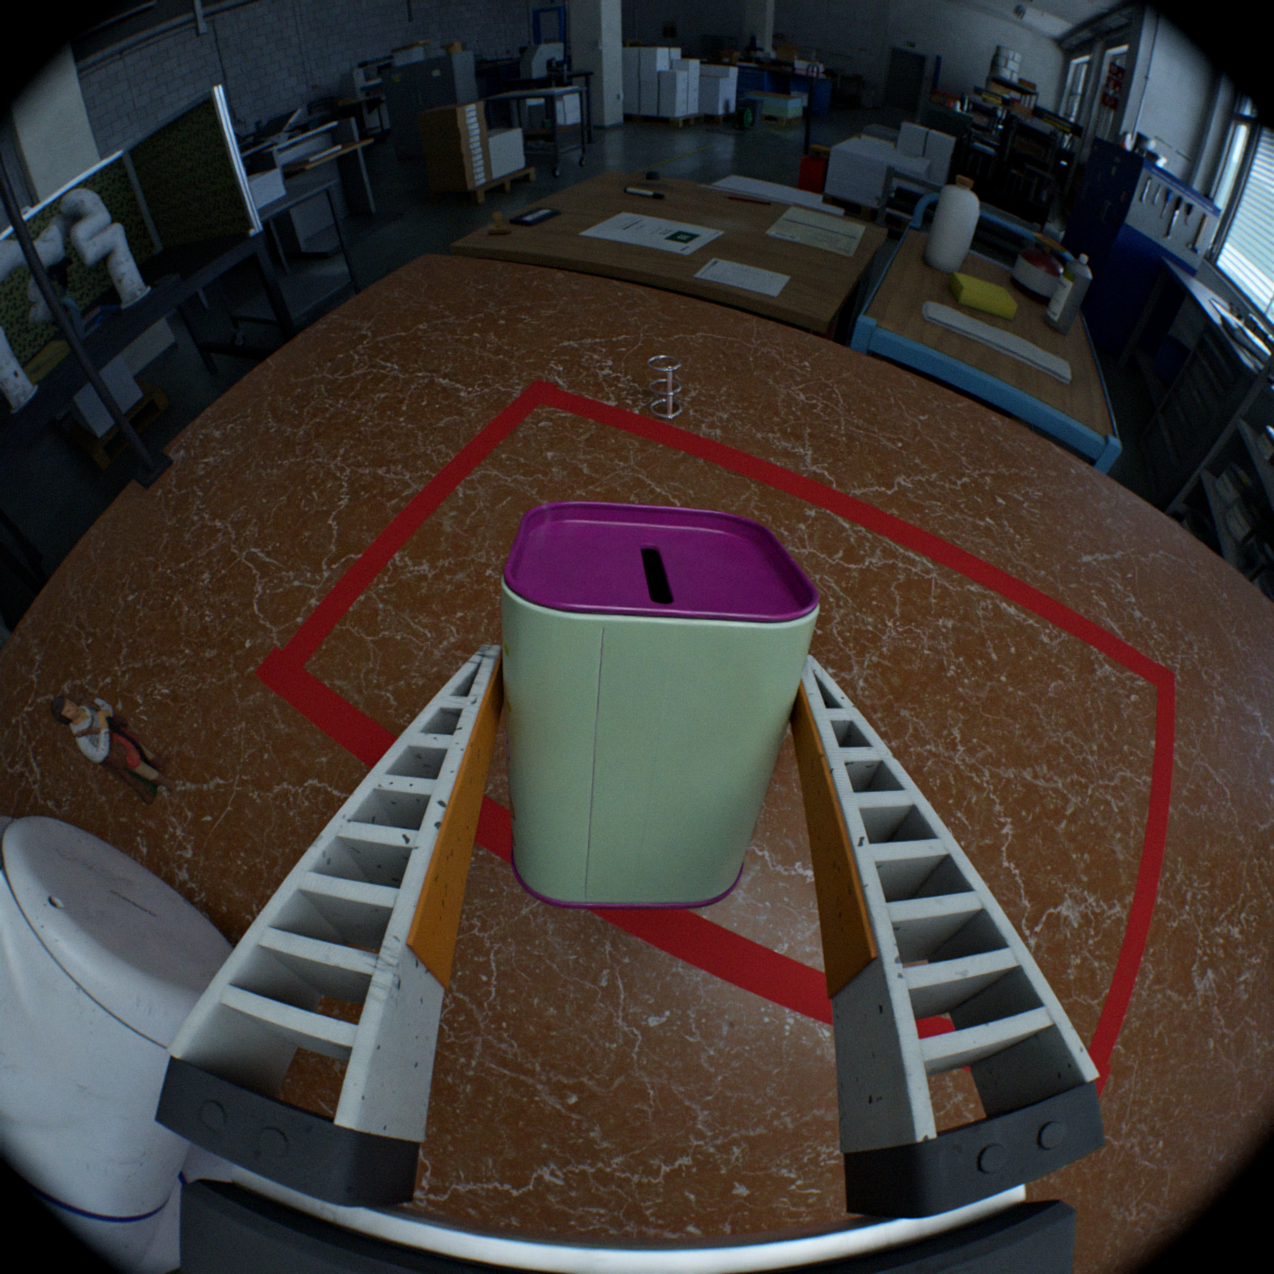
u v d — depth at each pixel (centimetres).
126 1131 10.4
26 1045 8.3
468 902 37.7
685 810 12.6
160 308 127.3
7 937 10.1
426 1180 26.1
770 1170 26.9
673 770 12.0
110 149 358.2
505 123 597.4
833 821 9.7
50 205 99.2
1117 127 221.6
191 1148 18.8
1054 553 53.9
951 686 45.9
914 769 42.3
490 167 343.3
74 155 117.9
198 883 36.8
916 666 47.0
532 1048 32.3
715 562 14.0
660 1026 33.2
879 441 62.2
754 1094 30.3
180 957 17.9
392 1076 6.0
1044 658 47.1
